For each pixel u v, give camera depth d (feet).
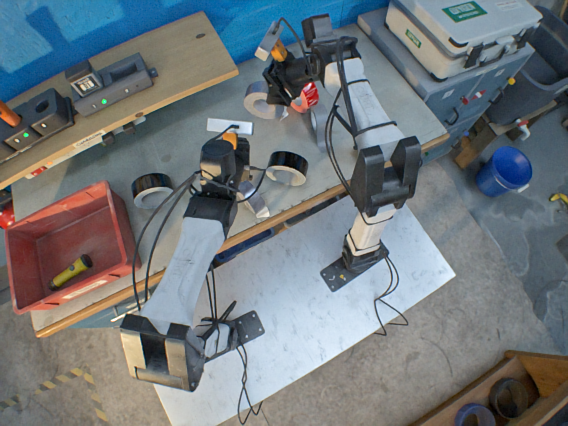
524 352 4.607
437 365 5.042
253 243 3.806
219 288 2.654
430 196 6.125
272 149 3.072
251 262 2.730
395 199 1.567
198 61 2.435
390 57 3.462
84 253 2.713
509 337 5.154
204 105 3.276
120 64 2.267
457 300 5.417
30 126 2.049
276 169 2.666
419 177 6.272
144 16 2.450
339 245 2.773
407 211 2.876
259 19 3.067
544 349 5.044
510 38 2.869
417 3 2.886
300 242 2.787
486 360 5.035
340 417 4.797
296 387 4.975
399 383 4.962
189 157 3.056
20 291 2.296
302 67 1.956
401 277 2.667
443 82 3.223
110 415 4.780
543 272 5.534
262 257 2.744
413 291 2.623
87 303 2.568
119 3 2.235
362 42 3.584
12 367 4.998
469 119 4.769
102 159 3.070
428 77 3.246
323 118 2.869
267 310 2.588
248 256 2.749
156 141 3.130
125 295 2.626
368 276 2.675
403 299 2.602
